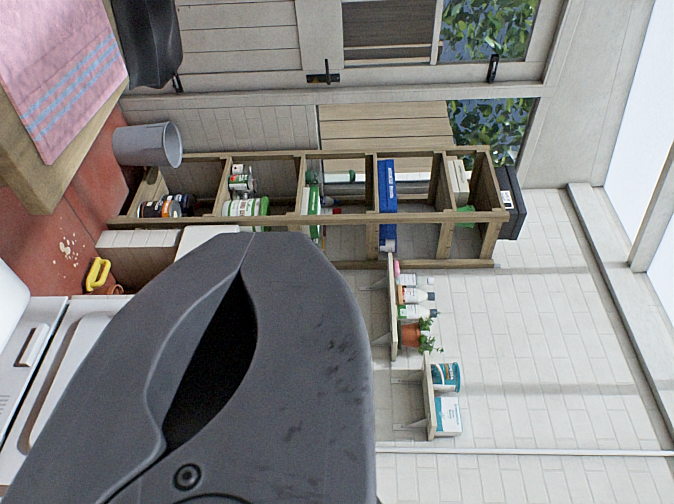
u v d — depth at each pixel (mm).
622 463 1715
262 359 98
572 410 1849
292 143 2428
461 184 2240
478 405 1883
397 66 2151
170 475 80
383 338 2044
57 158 479
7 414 1357
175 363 108
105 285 2148
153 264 2140
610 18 1945
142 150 2209
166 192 2588
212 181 2642
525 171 2540
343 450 82
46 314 1577
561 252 2356
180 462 82
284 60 2152
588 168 2537
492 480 1704
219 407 136
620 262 2249
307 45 2083
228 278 125
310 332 104
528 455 1751
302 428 86
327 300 113
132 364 99
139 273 2194
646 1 1893
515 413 1854
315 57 2124
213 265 130
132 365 98
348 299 113
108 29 569
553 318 2117
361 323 106
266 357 98
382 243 2327
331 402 89
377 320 2163
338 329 104
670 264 2019
